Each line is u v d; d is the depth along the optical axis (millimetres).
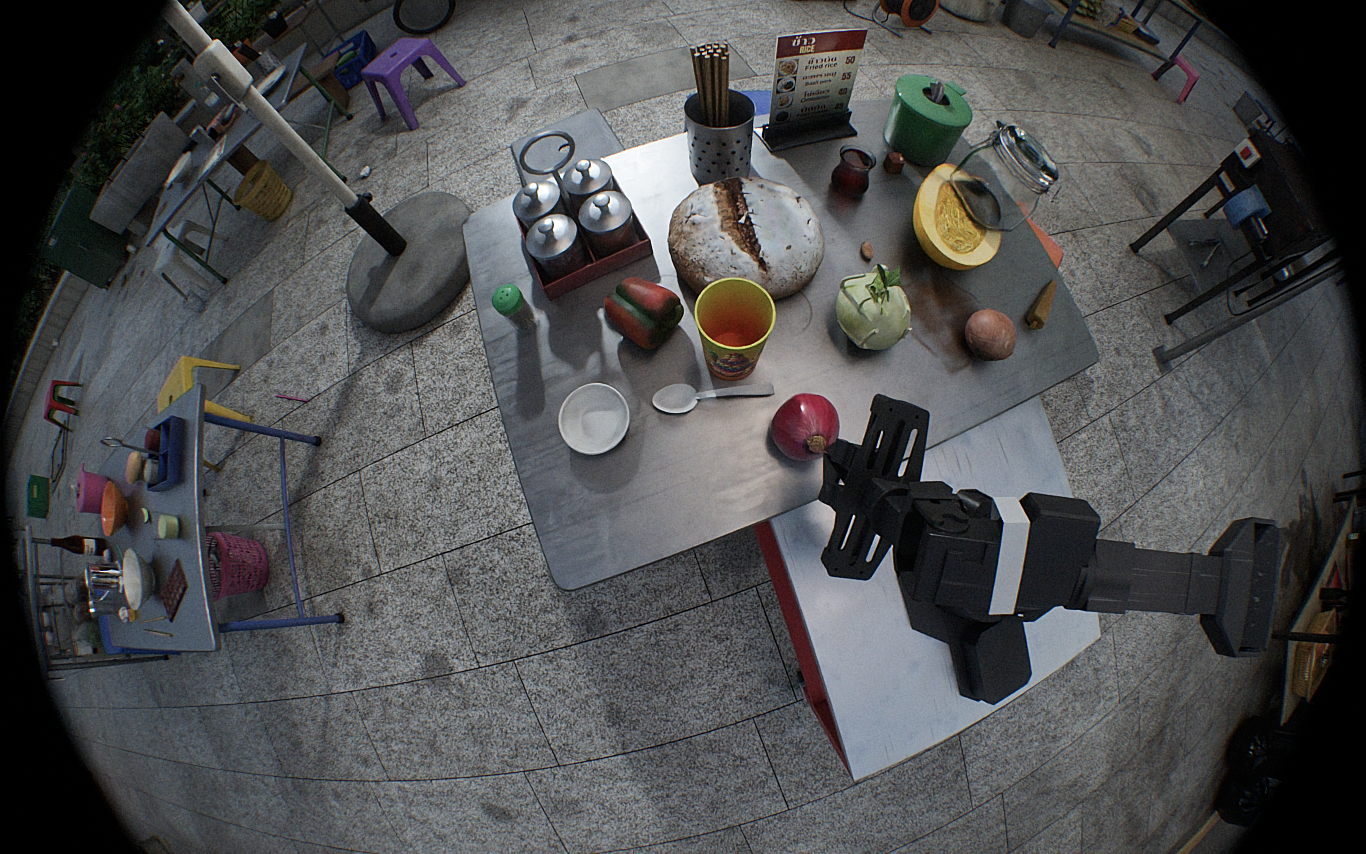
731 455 578
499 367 616
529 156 951
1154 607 187
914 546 299
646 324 547
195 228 1206
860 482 358
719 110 534
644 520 570
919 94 539
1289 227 394
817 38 464
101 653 813
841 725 544
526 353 617
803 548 591
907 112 558
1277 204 407
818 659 564
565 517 575
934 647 554
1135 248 1132
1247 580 147
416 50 1141
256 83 964
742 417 585
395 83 1179
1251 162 429
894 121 602
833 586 580
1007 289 599
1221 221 943
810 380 589
